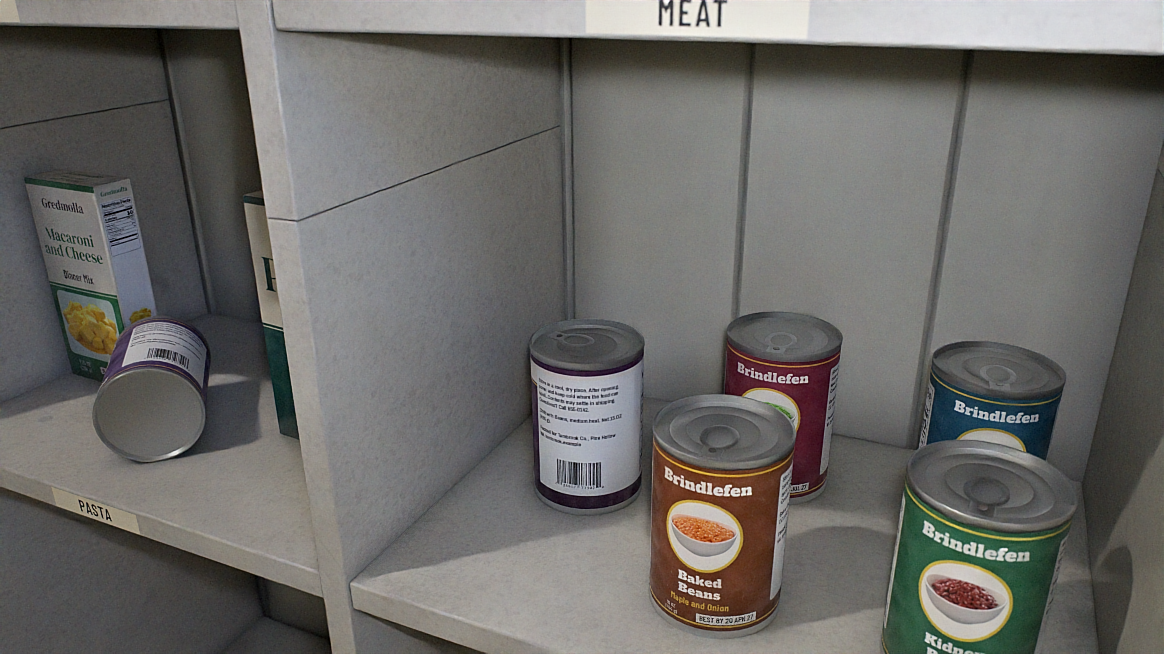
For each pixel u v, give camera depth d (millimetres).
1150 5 267
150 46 828
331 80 448
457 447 621
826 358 562
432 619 506
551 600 510
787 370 559
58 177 726
